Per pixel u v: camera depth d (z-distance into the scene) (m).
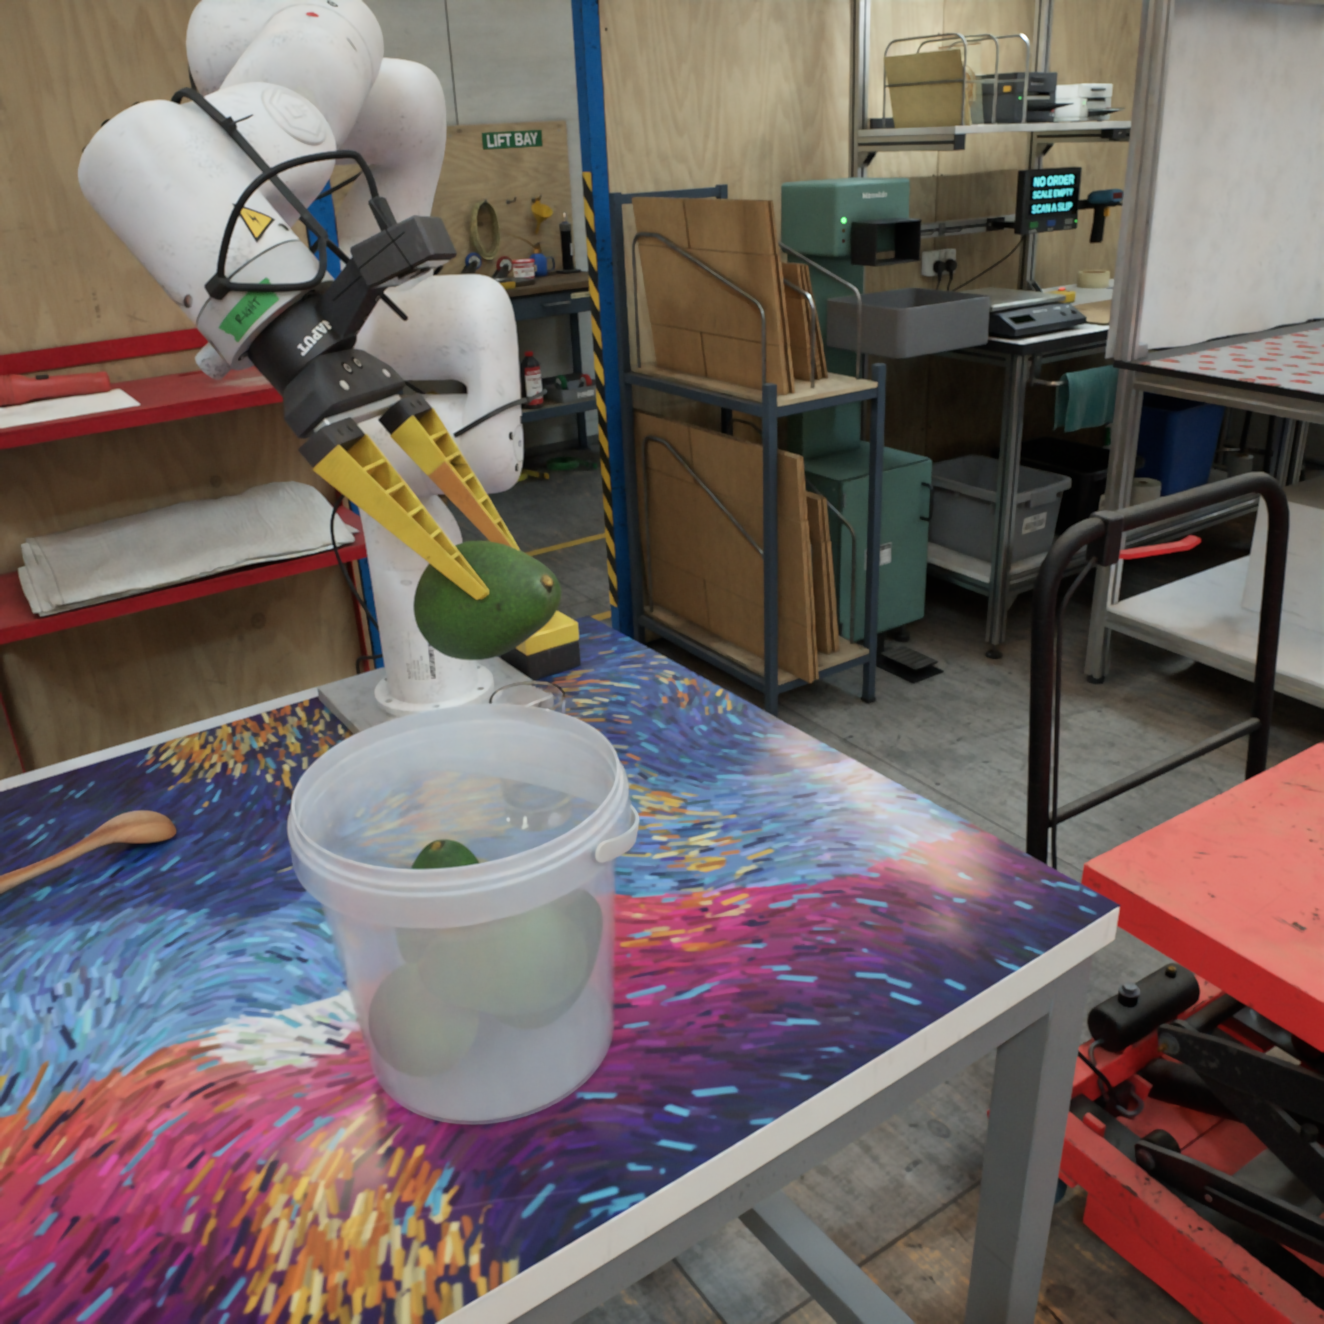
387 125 0.957
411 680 1.171
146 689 1.942
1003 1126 0.962
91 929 0.898
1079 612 3.601
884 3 3.233
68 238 1.660
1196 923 1.220
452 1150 0.684
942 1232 1.604
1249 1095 1.307
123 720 1.937
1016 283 3.897
